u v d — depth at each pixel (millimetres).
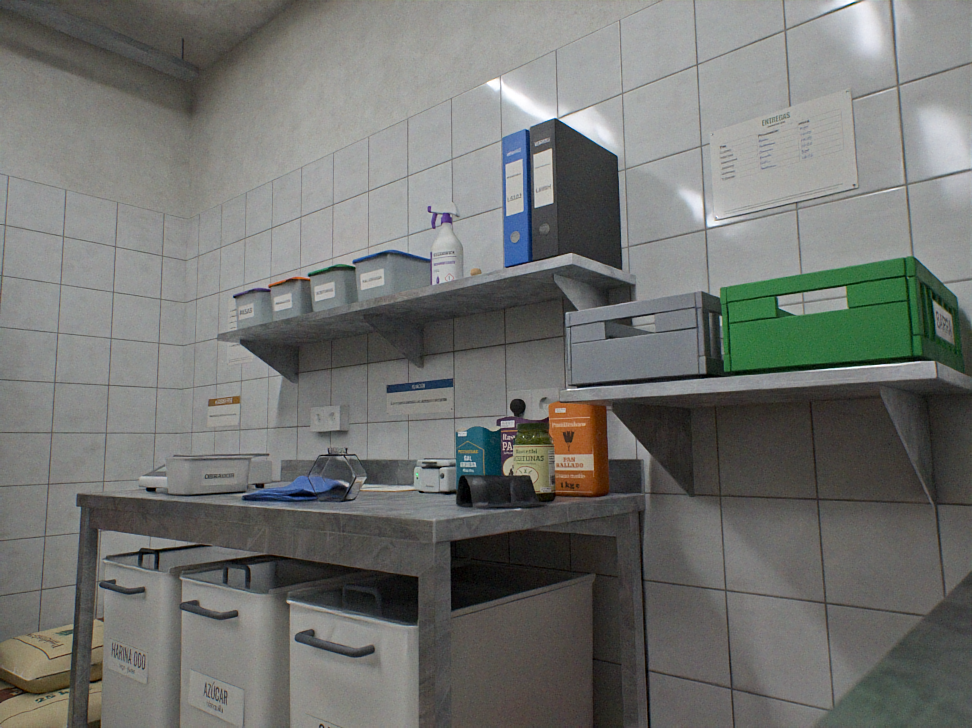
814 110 1475
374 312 2005
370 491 1883
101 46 2851
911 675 341
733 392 1148
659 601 1612
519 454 1452
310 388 2564
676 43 1703
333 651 1262
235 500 1635
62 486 2812
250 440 2797
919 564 1291
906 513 1310
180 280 3252
